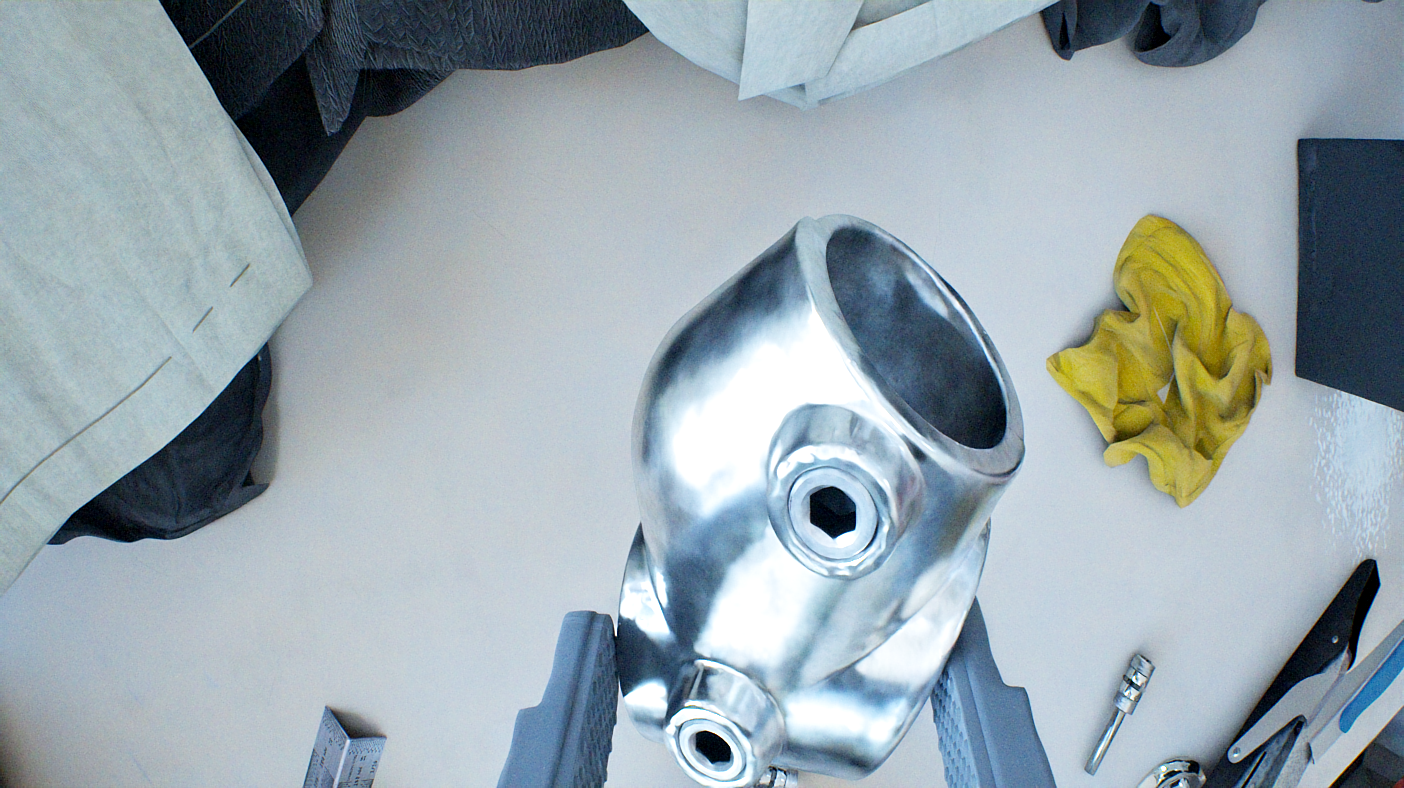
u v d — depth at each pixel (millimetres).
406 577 339
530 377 334
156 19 159
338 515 331
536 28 275
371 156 313
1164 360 375
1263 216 373
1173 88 356
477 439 335
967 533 173
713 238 337
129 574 320
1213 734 417
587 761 175
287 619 334
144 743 332
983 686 173
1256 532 400
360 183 314
